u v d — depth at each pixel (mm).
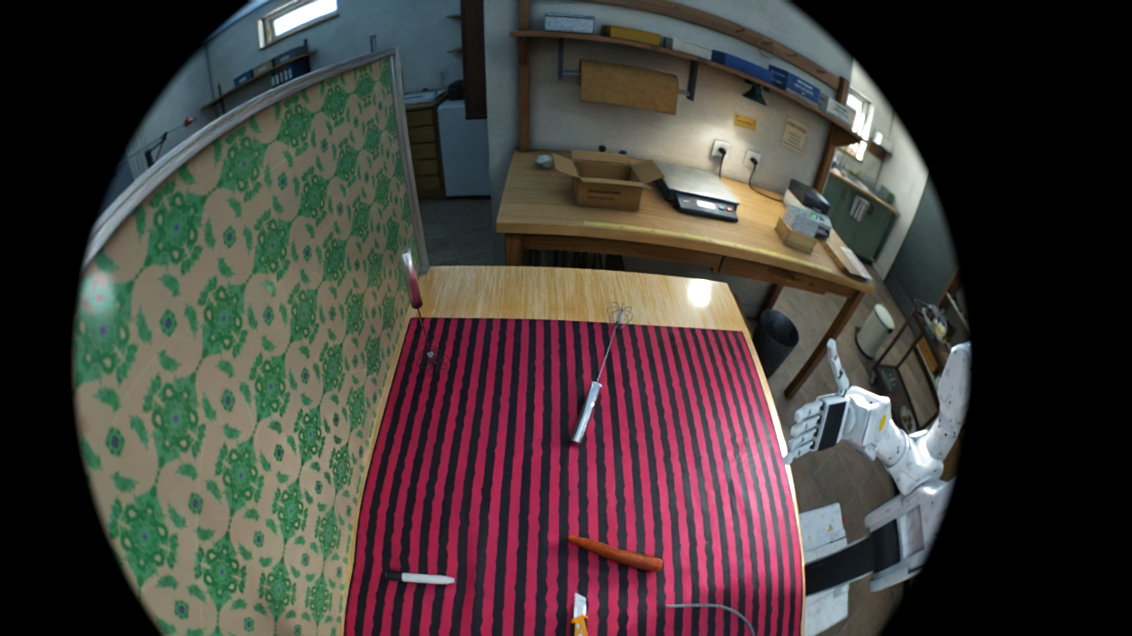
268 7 1361
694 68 892
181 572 171
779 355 1576
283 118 304
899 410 1411
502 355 829
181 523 194
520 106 1222
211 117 2167
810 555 752
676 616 483
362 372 665
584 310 914
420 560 560
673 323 891
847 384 387
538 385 781
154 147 1415
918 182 1467
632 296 948
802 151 1135
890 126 1561
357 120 498
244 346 325
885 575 360
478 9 1036
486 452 691
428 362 760
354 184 548
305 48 1914
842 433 407
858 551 495
